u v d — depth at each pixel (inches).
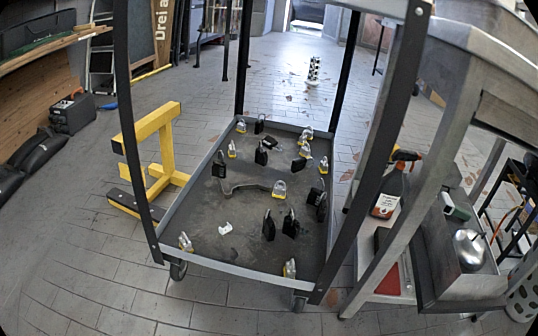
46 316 22.66
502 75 11.56
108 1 74.19
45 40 40.03
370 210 35.53
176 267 30.54
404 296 25.21
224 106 77.12
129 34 77.69
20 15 39.83
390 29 211.33
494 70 11.63
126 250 34.99
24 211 35.53
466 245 26.45
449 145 14.99
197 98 80.44
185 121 67.74
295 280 24.80
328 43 205.20
